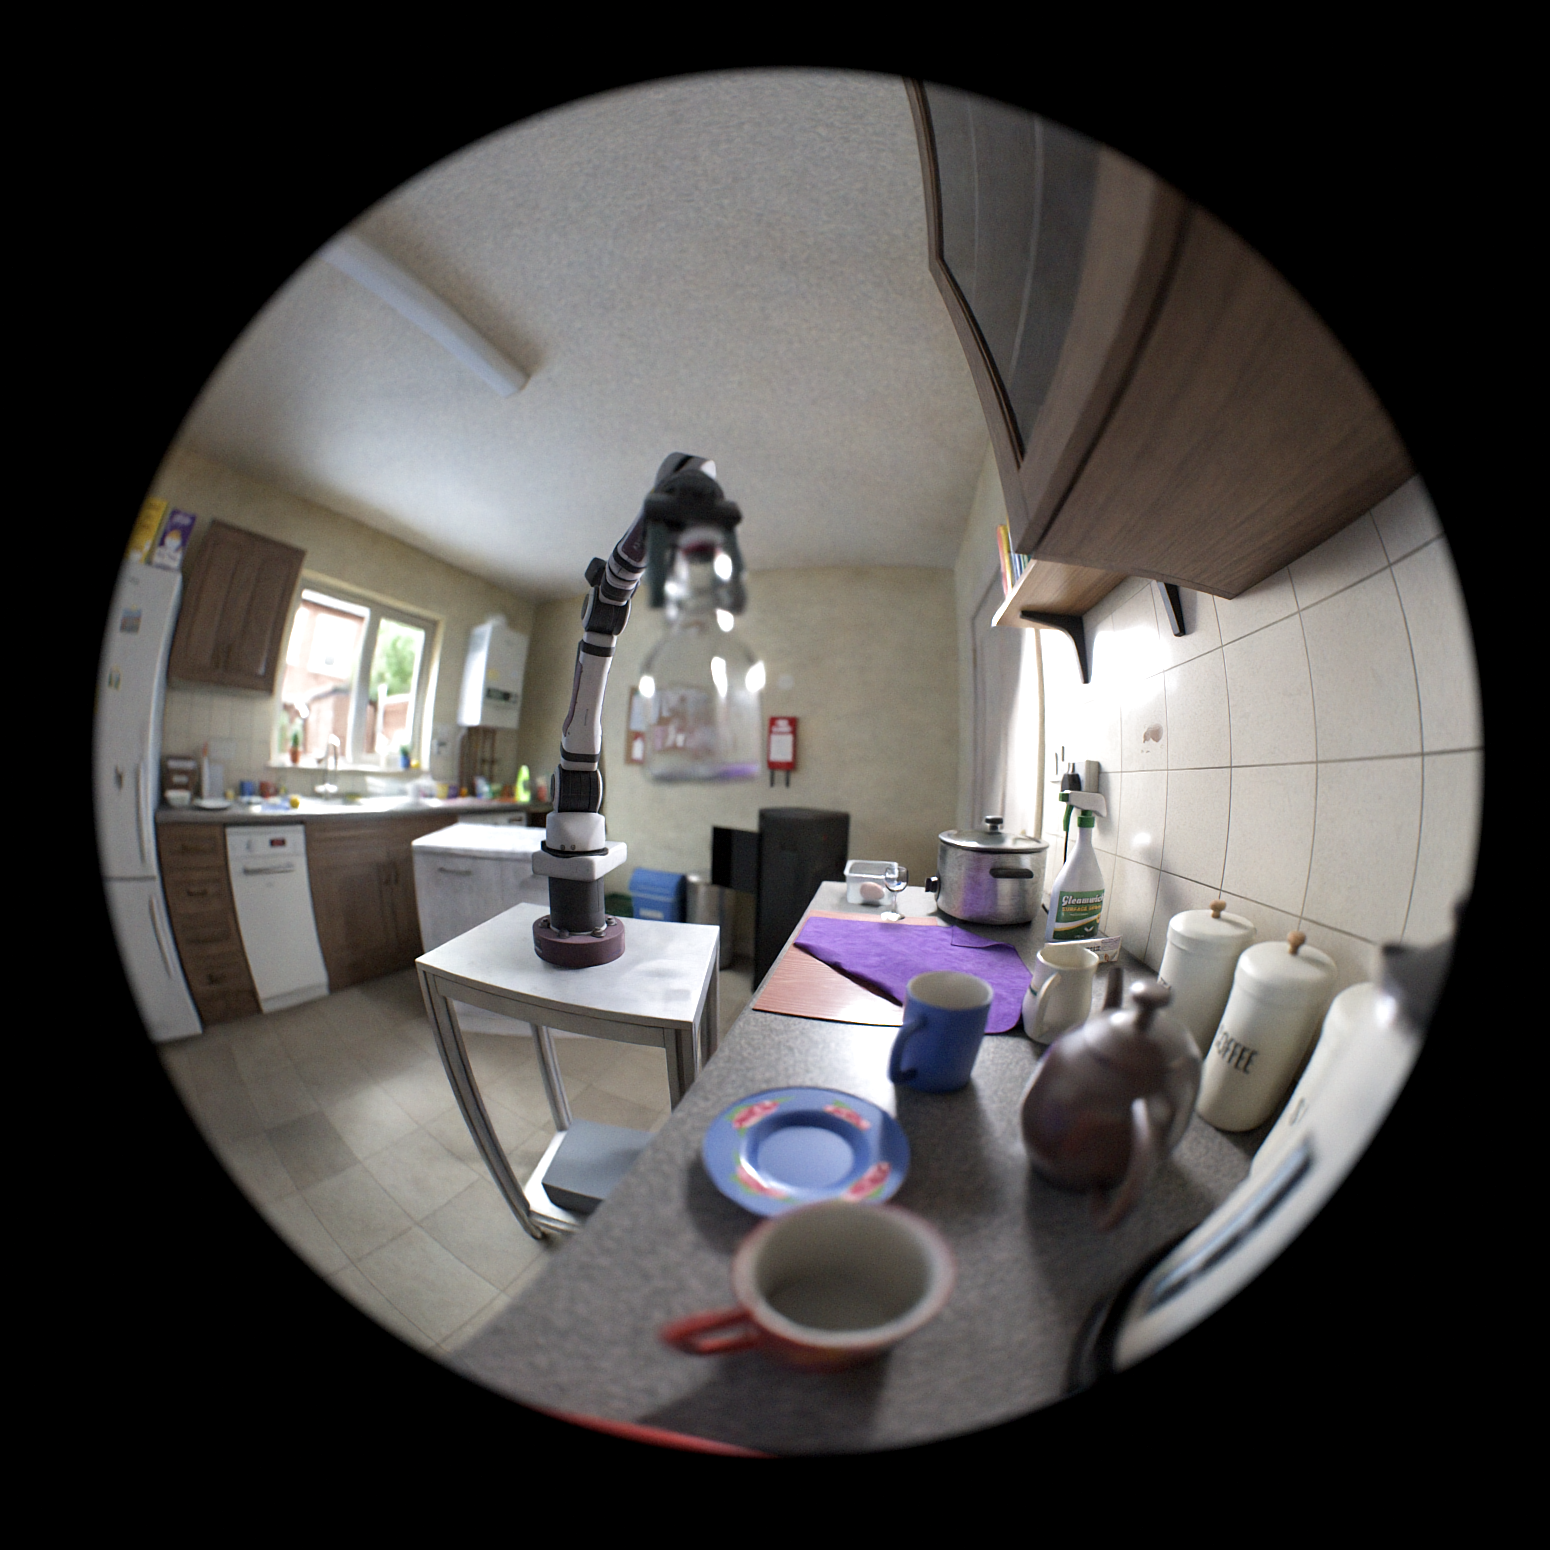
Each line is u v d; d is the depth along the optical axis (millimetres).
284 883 863
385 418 789
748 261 593
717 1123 240
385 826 1499
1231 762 332
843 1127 246
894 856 2471
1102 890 597
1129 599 565
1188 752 428
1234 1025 161
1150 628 510
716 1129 233
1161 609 470
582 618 581
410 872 1634
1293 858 209
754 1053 363
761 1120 250
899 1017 431
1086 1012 326
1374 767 101
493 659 2493
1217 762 361
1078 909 597
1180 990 258
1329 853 156
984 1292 80
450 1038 470
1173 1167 114
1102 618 686
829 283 673
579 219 326
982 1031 296
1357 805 123
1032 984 374
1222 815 345
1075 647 775
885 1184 179
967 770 2151
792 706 2637
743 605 235
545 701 3068
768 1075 328
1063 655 897
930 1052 294
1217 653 349
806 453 1532
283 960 761
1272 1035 118
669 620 233
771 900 2053
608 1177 598
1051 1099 175
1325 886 153
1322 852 166
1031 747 1127
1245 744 305
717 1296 95
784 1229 105
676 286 665
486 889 1352
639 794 2841
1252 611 268
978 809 1852
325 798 1383
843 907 888
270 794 1010
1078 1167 131
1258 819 275
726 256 569
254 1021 477
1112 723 666
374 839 1427
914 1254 90
